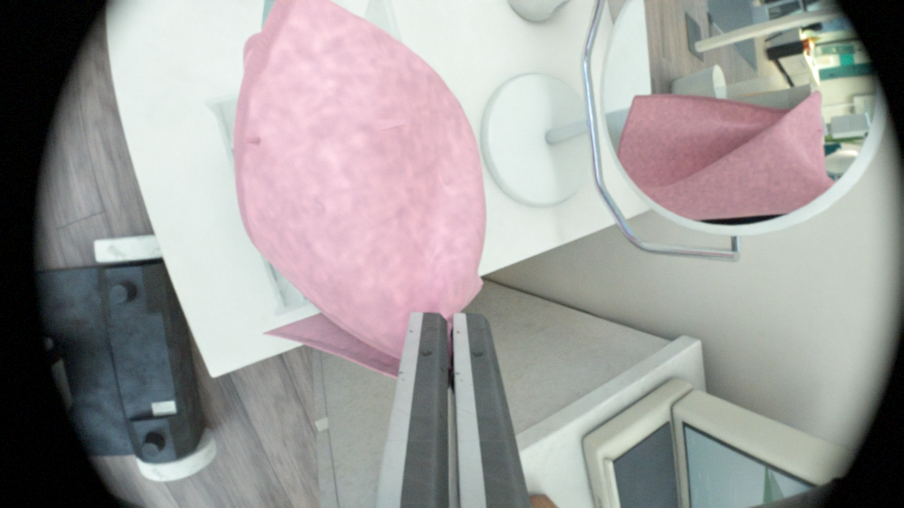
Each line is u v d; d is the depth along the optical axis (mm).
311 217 92
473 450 51
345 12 90
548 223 374
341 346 150
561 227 380
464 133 127
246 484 1026
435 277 103
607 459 314
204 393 976
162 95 242
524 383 449
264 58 83
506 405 63
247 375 1020
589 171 375
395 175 100
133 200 886
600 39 388
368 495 330
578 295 623
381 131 95
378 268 95
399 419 56
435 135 114
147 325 763
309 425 1094
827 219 269
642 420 335
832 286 278
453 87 327
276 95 85
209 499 984
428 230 109
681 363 392
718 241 369
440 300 97
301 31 85
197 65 250
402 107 101
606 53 249
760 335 353
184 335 868
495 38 340
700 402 331
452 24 323
